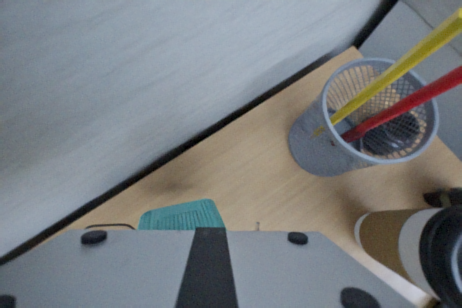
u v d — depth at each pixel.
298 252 0.054
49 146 0.131
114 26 0.092
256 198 0.225
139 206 0.223
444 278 0.115
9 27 0.072
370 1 0.228
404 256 0.141
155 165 0.272
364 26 0.286
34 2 0.070
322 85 0.254
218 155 0.235
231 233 0.065
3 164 0.122
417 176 0.231
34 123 0.111
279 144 0.238
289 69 0.259
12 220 0.181
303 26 0.189
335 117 0.167
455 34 0.079
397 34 0.246
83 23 0.084
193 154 0.235
